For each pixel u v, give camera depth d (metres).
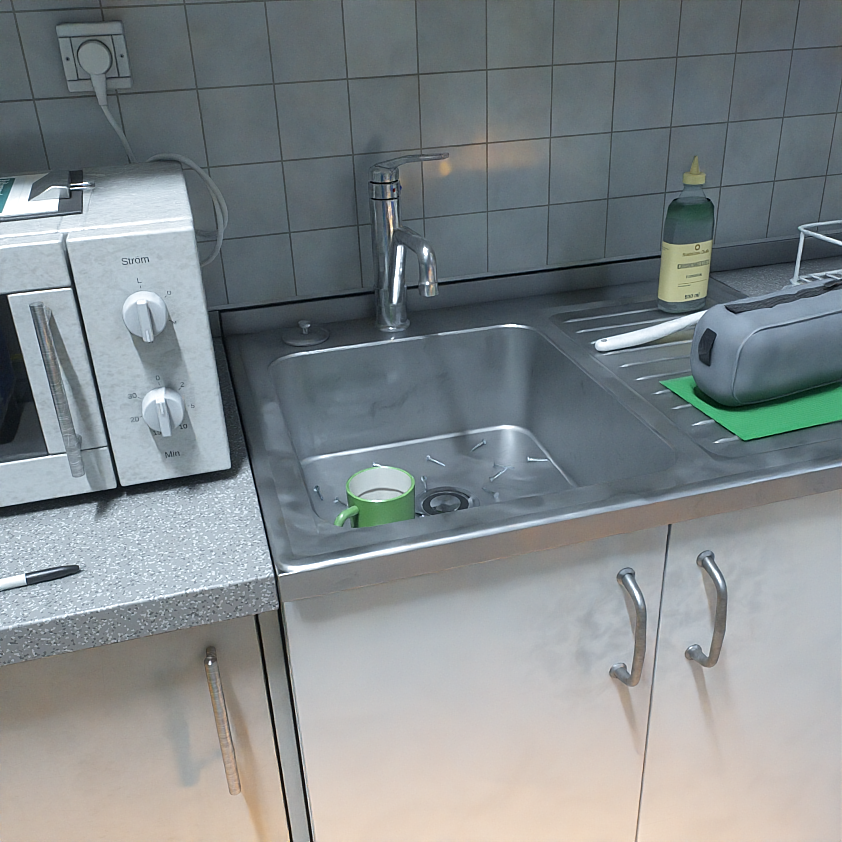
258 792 0.930
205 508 0.872
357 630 0.845
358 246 1.298
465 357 1.301
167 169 1.039
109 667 0.811
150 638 0.810
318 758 0.902
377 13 1.169
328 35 1.164
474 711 0.936
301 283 1.298
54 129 1.121
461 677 0.909
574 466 1.200
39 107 1.106
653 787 1.078
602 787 1.051
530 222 1.358
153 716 0.849
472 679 0.915
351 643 0.849
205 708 0.863
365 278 1.322
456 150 1.278
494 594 0.874
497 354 1.314
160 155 1.086
